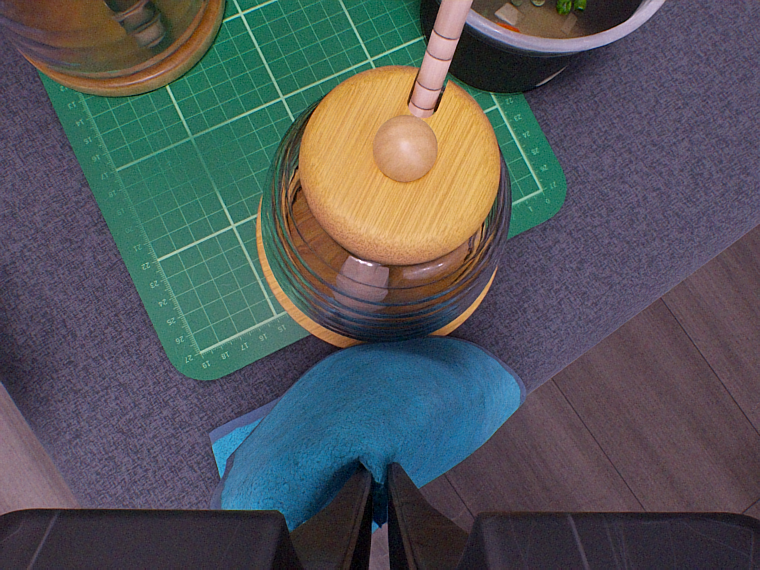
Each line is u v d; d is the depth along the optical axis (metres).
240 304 0.283
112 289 0.282
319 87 0.298
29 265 0.281
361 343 0.256
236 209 0.288
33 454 0.719
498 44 0.244
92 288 0.282
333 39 0.301
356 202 0.171
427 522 0.097
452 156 0.175
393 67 0.179
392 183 0.173
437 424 0.178
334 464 0.134
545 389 0.769
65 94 0.289
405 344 0.248
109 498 0.273
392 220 0.171
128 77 0.280
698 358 0.787
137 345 0.280
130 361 0.279
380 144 0.162
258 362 0.283
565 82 0.309
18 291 0.279
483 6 0.242
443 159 0.174
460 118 0.176
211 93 0.294
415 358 0.215
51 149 0.288
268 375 0.283
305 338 0.286
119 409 0.277
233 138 0.292
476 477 0.751
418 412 0.169
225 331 0.282
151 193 0.286
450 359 0.231
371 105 0.175
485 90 0.302
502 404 0.274
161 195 0.287
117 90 0.282
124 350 0.280
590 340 0.303
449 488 0.747
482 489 0.750
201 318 0.282
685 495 0.766
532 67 0.264
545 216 0.298
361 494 0.114
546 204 0.299
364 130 0.174
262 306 0.284
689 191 0.307
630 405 0.774
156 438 0.276
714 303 0.797
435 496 0.745
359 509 0.106
